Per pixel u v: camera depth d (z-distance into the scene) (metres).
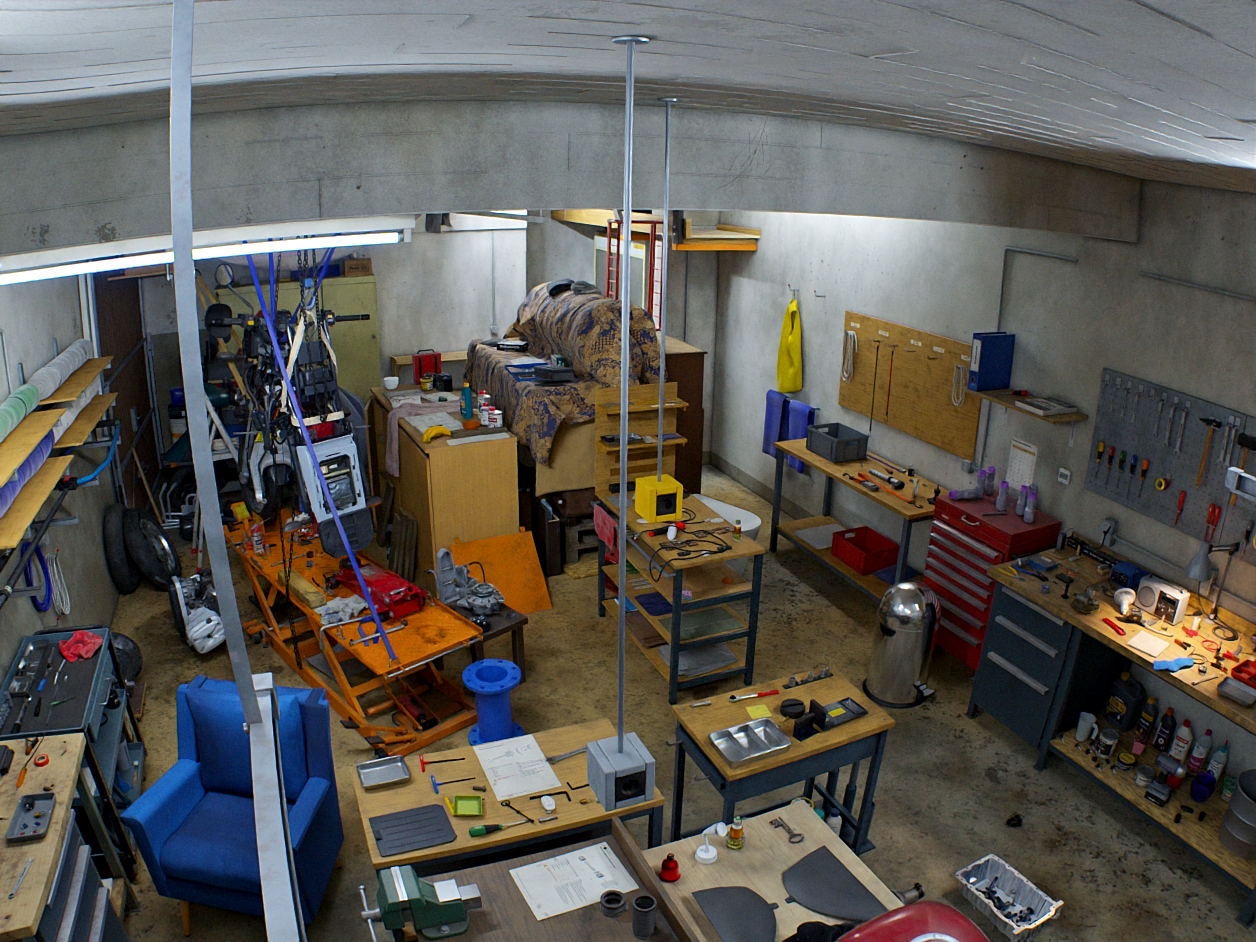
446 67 1.549
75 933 1.986
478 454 5.280
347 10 0.943
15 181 1.774
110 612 4.826
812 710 2.905
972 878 3.047
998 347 4.458
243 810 2.783
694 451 6.493
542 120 2.353
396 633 3.996
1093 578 3.811
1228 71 0.878
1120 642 3.243
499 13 1.039
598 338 5.779
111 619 4.821
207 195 2.030
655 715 4.336
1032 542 4.244
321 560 4.726
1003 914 2.854
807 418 6.386
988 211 3.137
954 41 1.061
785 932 2.057
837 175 2.807
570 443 5.758
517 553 5.474
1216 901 2.735
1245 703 2.656
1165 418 3.597
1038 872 3.076
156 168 1.943
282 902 0.680
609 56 1.457
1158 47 0.837
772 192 2.726
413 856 2.194
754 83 1.802
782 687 3.142
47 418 3.136
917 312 5.272
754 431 7.373
